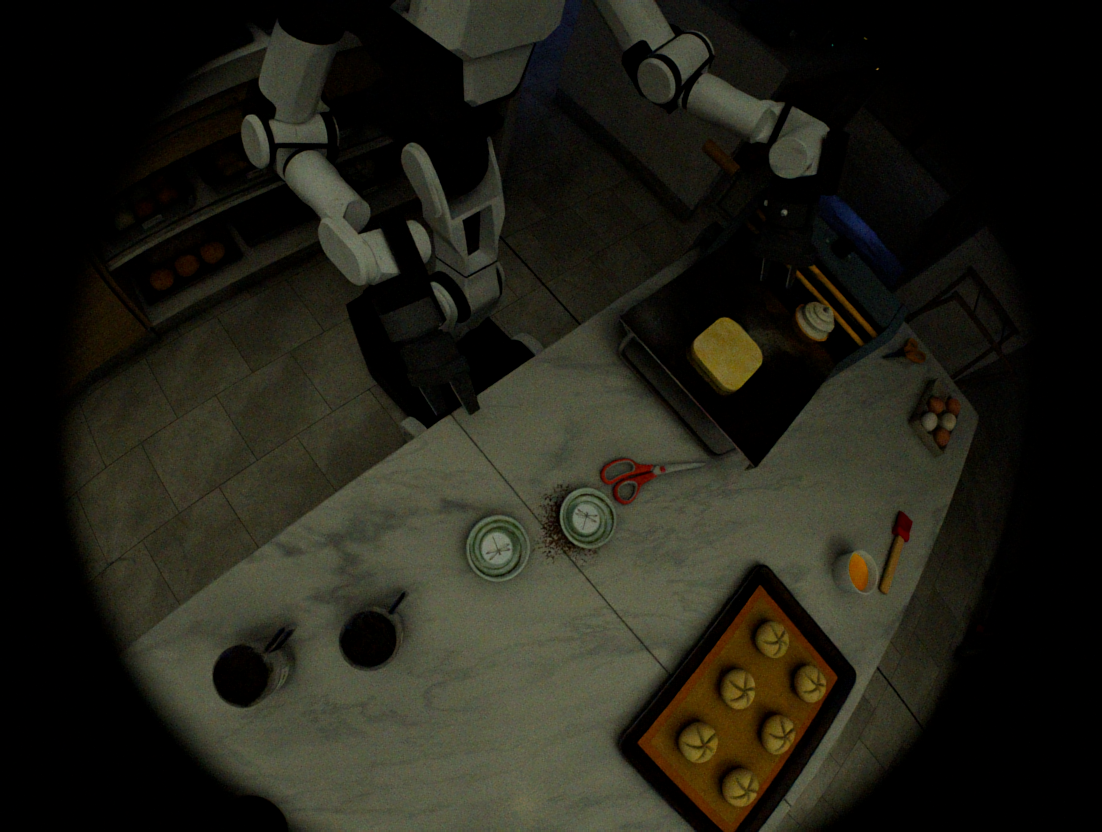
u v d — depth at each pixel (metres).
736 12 1.658
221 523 1.309
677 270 0.976
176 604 1.189
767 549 0.782
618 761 0.595
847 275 0.788
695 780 0.603
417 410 1.438
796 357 0.808
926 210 3.403
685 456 0.807
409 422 1.408
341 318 1.664
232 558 1.283
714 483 0.802
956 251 1.787
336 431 1.510
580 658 0.637
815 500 0.849
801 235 0.718
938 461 0.995
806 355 0.818
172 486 1.303
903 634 1.800
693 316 0.775
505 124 1.742
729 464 0.826
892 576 0.819
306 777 0.492
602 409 0.798
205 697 0.493
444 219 0.856
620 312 0.890
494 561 0.648
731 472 0.820
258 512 1.352
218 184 1.218
